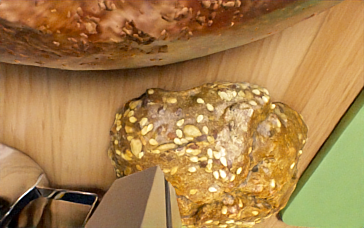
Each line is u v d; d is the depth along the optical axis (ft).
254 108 0.399
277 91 0.456
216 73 0.427
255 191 0.412
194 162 0.399
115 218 0.185
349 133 0.492
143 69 0.413
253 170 0.420
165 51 0.195
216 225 0.444
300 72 0.437
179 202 0.419
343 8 0.381
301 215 0.640
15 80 0.407
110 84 0.423
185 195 0.409
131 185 0.228
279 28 0.214
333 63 0.432
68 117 0.454
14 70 0.397
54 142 0.483
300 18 0.206
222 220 0.419
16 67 0.395
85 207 0.599
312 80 0.448
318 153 0.546
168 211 0.232
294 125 0.445
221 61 0.415
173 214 0.235
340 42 0.412
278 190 0.429
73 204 0.590
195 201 0.408
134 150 0.395
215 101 0.406
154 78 0.423
